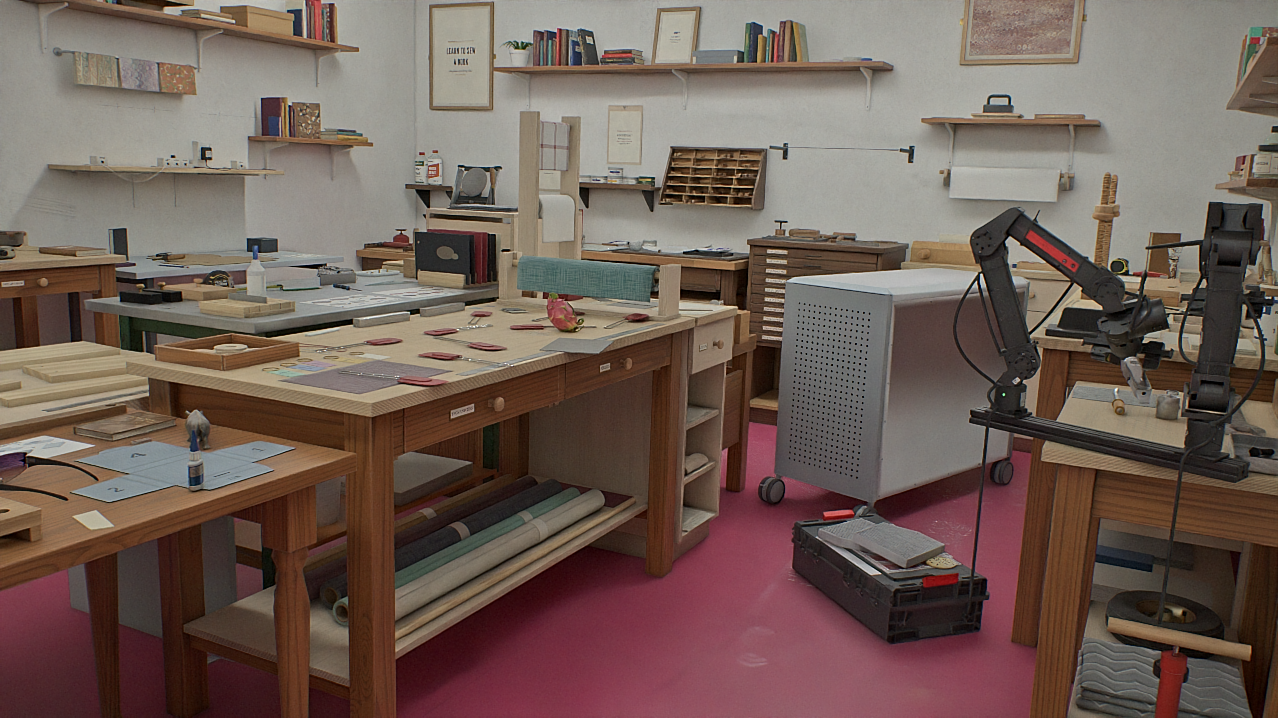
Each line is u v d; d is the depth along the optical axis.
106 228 4.948
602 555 3.525
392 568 2.107
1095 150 5.016
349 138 6.036
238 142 5.582
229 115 5.509
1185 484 1.947
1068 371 2.810
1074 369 2.802
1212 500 1.930
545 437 3.621
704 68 5.653
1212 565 3.418
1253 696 2.538
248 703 2.483
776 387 5.857
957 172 5.210
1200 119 4.796
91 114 4.813
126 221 5.038
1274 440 2.012
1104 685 2.151
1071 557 2.039
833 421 3.960
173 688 2.398
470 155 6.688
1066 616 2.060
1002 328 2.092
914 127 5.389
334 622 2.393
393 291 3.405
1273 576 2.479
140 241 5.120
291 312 2.855
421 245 3.629
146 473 1.751
